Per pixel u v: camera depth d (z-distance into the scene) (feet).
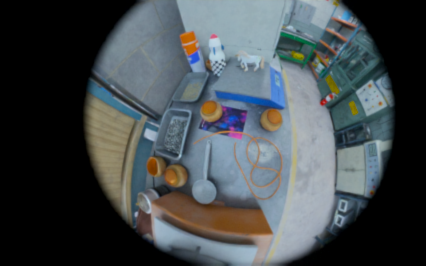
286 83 4.985
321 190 2.386
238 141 1.014
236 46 1.238
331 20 2.137
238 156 0.943
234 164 0.905
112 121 0.397
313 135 3.602
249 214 0.565
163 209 0.331
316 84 5.277
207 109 0.983
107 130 0.329
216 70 1.289
